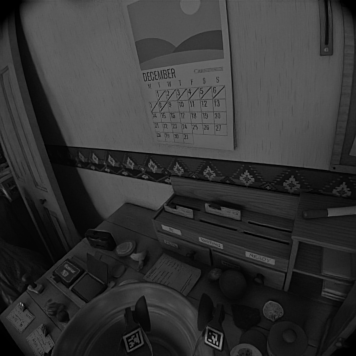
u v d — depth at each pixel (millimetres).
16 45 715
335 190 458
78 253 756
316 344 381
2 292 699
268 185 549
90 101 743
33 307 578
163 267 640
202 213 627
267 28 364
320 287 481
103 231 734
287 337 349
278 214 554
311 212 410
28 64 833
